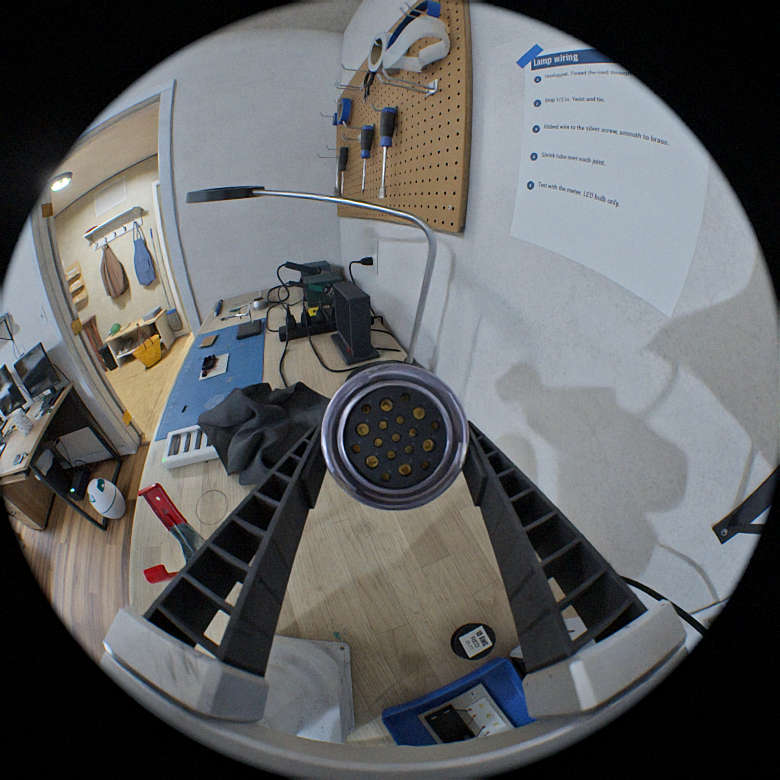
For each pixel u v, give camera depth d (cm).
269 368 57.9
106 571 55.3
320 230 102.1
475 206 29.4
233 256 93.0
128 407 158.5
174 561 22.3
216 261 90.6
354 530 30.6
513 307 29.8
